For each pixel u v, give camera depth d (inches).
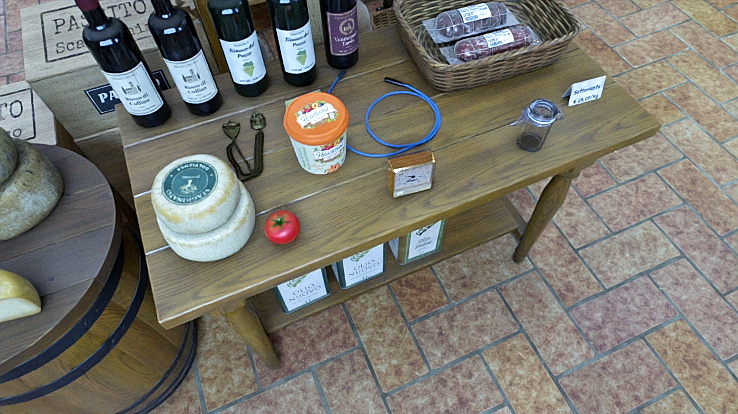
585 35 84.20
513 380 52.10
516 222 55.39
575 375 52.35
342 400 51.14
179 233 28.78
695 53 81.14
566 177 43.62
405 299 57.38
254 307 50.95
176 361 47.18
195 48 32.98
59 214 34.18
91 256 32.28
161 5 30.28
